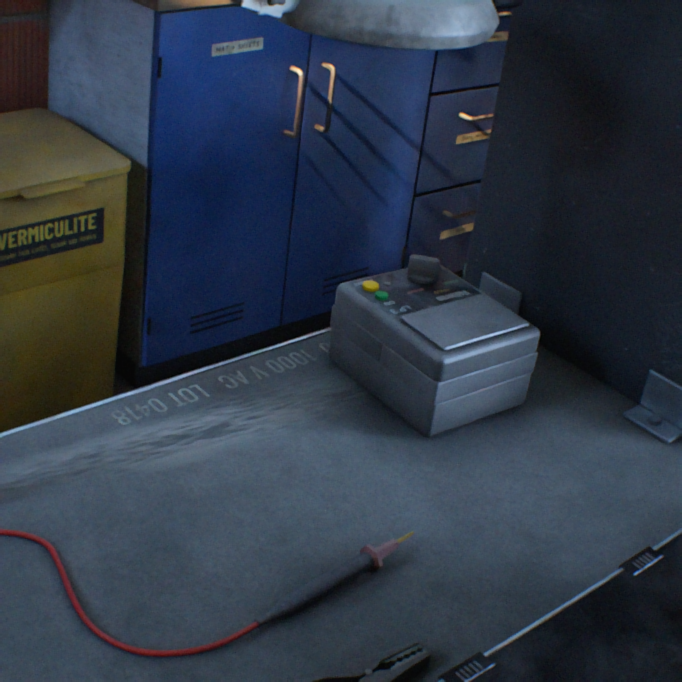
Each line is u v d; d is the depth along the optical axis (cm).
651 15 84.2
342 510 79.2
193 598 69.9
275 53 218.7
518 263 102.5
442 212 276.7
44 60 234.2
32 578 69.5
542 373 98.7
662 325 91.7
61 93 233.4
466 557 76.3
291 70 222.9
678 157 86.1
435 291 92.8
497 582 74.3
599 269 95.4
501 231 103.0
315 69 227.5
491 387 89.0
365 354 91.2
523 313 103.7
